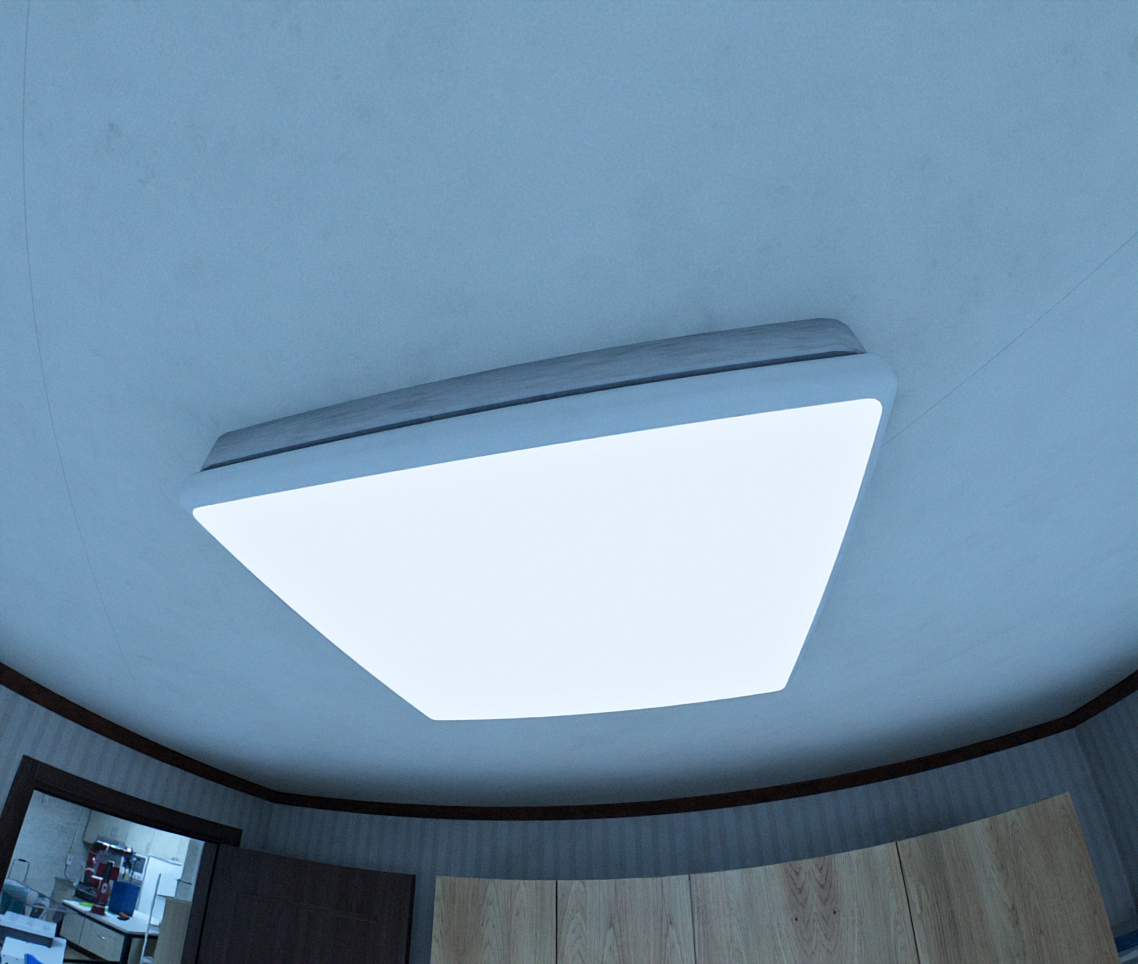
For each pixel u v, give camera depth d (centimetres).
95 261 26.6
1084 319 29.0
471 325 32.3
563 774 131.3
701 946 100.3
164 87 19.7
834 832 152.7
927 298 29.5
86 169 22.1
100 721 127.6
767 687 62.2
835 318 31.3
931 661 79.0
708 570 40.7
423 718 93.3
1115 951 65.9
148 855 490.1
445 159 24.4
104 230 25.1
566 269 29.5
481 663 54.5
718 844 160.9
